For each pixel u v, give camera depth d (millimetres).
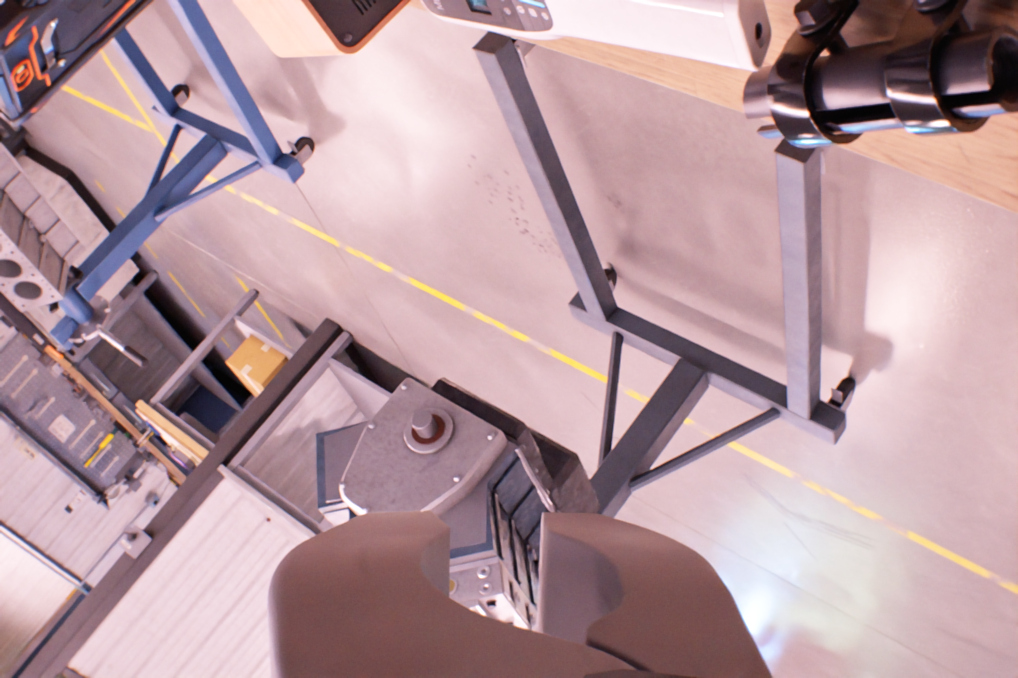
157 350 8648
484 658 146
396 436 2019
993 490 2589
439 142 3096
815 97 466
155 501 9166
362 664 143
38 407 7888
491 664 145
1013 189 501
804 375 2441
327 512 2040
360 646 149
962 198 1884
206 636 5536
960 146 505
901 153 537
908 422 2618
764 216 2352
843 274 2323
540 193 2584
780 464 3315
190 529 5147
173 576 5167
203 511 5170
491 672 142
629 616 160
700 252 2649
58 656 4747
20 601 14122
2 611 13941
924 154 526
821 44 467
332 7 608
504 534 2000
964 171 516
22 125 6724
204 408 8975
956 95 434
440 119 2980
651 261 2846
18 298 3317
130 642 5114
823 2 472
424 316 4421
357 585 168
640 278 2961
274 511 4865
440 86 2831
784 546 3846
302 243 4717
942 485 2745
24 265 3204
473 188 3192
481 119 2832
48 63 677
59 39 670
